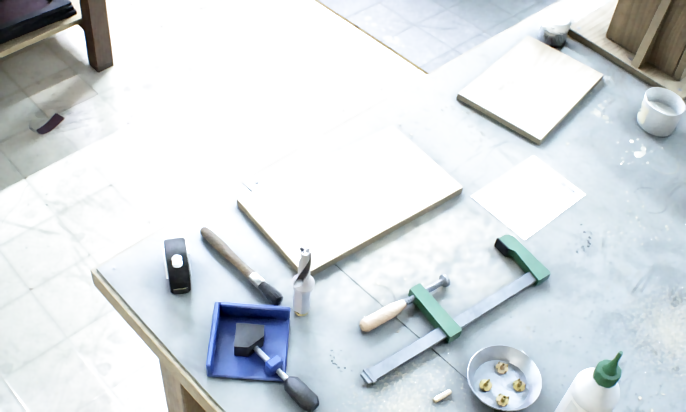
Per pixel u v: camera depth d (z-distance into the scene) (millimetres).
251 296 1194
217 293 1193
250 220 1297
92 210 2335
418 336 1171
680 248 1335
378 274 1243
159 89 2736
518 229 1332
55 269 2176
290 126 2659
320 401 1084
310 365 1122
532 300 1233
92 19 2606
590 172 1446
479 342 1171
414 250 1283
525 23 1766
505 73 1604
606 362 972
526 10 3287
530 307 1223
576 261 1295
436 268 1261
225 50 2916
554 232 1335
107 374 1969
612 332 1202
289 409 1071
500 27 3177
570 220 1358
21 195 2351
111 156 2495
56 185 2391
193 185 2439
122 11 3042
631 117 1570
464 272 1260
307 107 2732
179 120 2635
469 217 1342
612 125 1546
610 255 1310
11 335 2016
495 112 1515
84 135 2550
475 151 1456
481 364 1142
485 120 1519
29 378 1936
